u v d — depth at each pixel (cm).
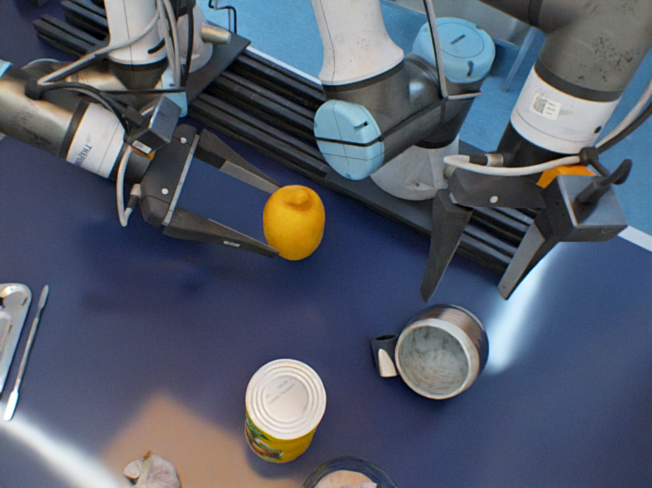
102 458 56.8
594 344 70.9
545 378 67.6
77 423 58.4
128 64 57.7
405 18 245.5
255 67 86.5
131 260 69.3
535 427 64.1
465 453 61.6
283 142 79.5
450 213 44.4
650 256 79.7
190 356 63.6
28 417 58.1
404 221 76.3
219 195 76.3
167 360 63.1
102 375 61.3
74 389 60.2
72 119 52.0
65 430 57.8
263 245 60.5
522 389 66.4
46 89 49.8
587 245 79.4
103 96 48.2
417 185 74.5
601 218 36.7
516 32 214.6
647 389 68.4
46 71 56.1
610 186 38.2
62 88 50.4
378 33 53.8
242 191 77.1
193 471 57.2
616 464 63.0
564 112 37.5
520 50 211.2
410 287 72.1
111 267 68.5
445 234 46.2
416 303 70.9
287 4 240.6
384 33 54.6
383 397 63.8
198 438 59.0
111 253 69.5
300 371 53.7
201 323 65.9
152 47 58.1
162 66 59.6
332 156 60.5
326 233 75.1
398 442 61.3
